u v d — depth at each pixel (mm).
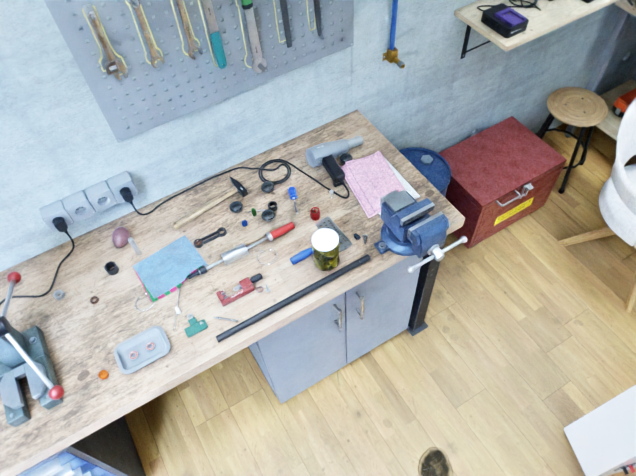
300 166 1939
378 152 1915
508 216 2679
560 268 2649
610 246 2709
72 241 1725
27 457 1379
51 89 1390
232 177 1926
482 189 2467
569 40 2587
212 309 1608
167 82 1543
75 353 1548
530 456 2140
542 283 2605
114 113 1524
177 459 2213
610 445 1859
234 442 2241
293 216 1803
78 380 1498
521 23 1848
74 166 1601
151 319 1600
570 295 2557
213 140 1825
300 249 1720
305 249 1690
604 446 1898
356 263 1652
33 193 1593
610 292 2554
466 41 2159
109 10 1307
